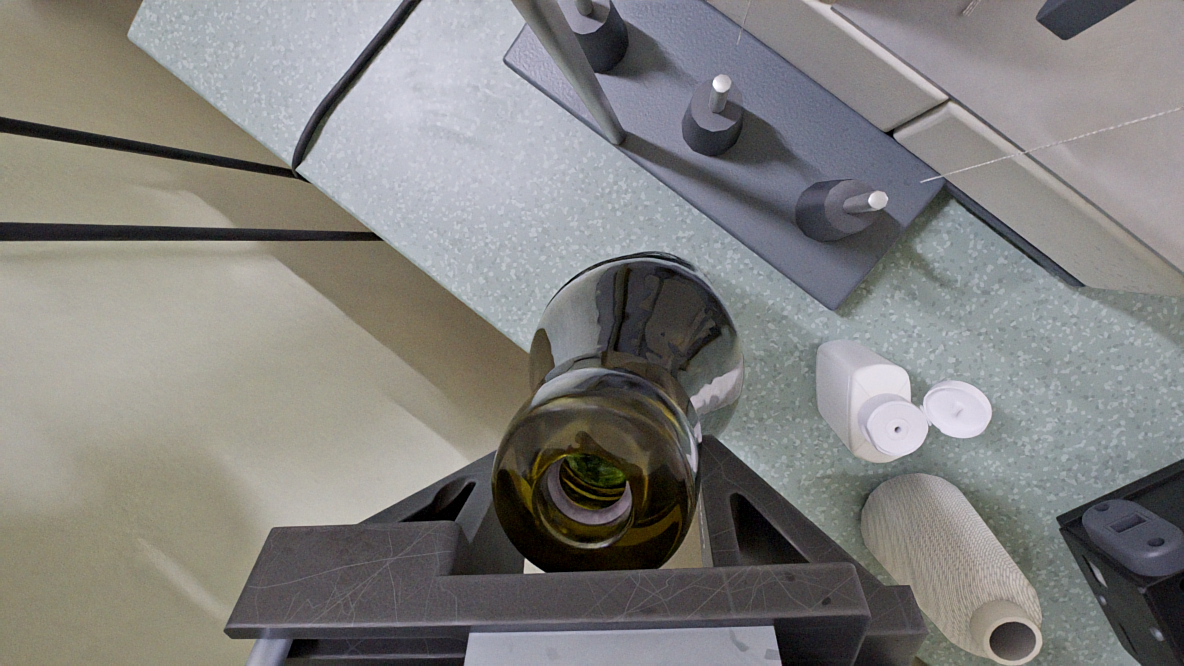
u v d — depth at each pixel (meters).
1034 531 0.322
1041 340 0.307
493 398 0.454
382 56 0.344
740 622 0.075
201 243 0.368
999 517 0.324
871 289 0.318
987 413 0.215
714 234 0.328
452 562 0.087
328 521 0.247
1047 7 0.145
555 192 0.339
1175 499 0.286
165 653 0.166
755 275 0.327
